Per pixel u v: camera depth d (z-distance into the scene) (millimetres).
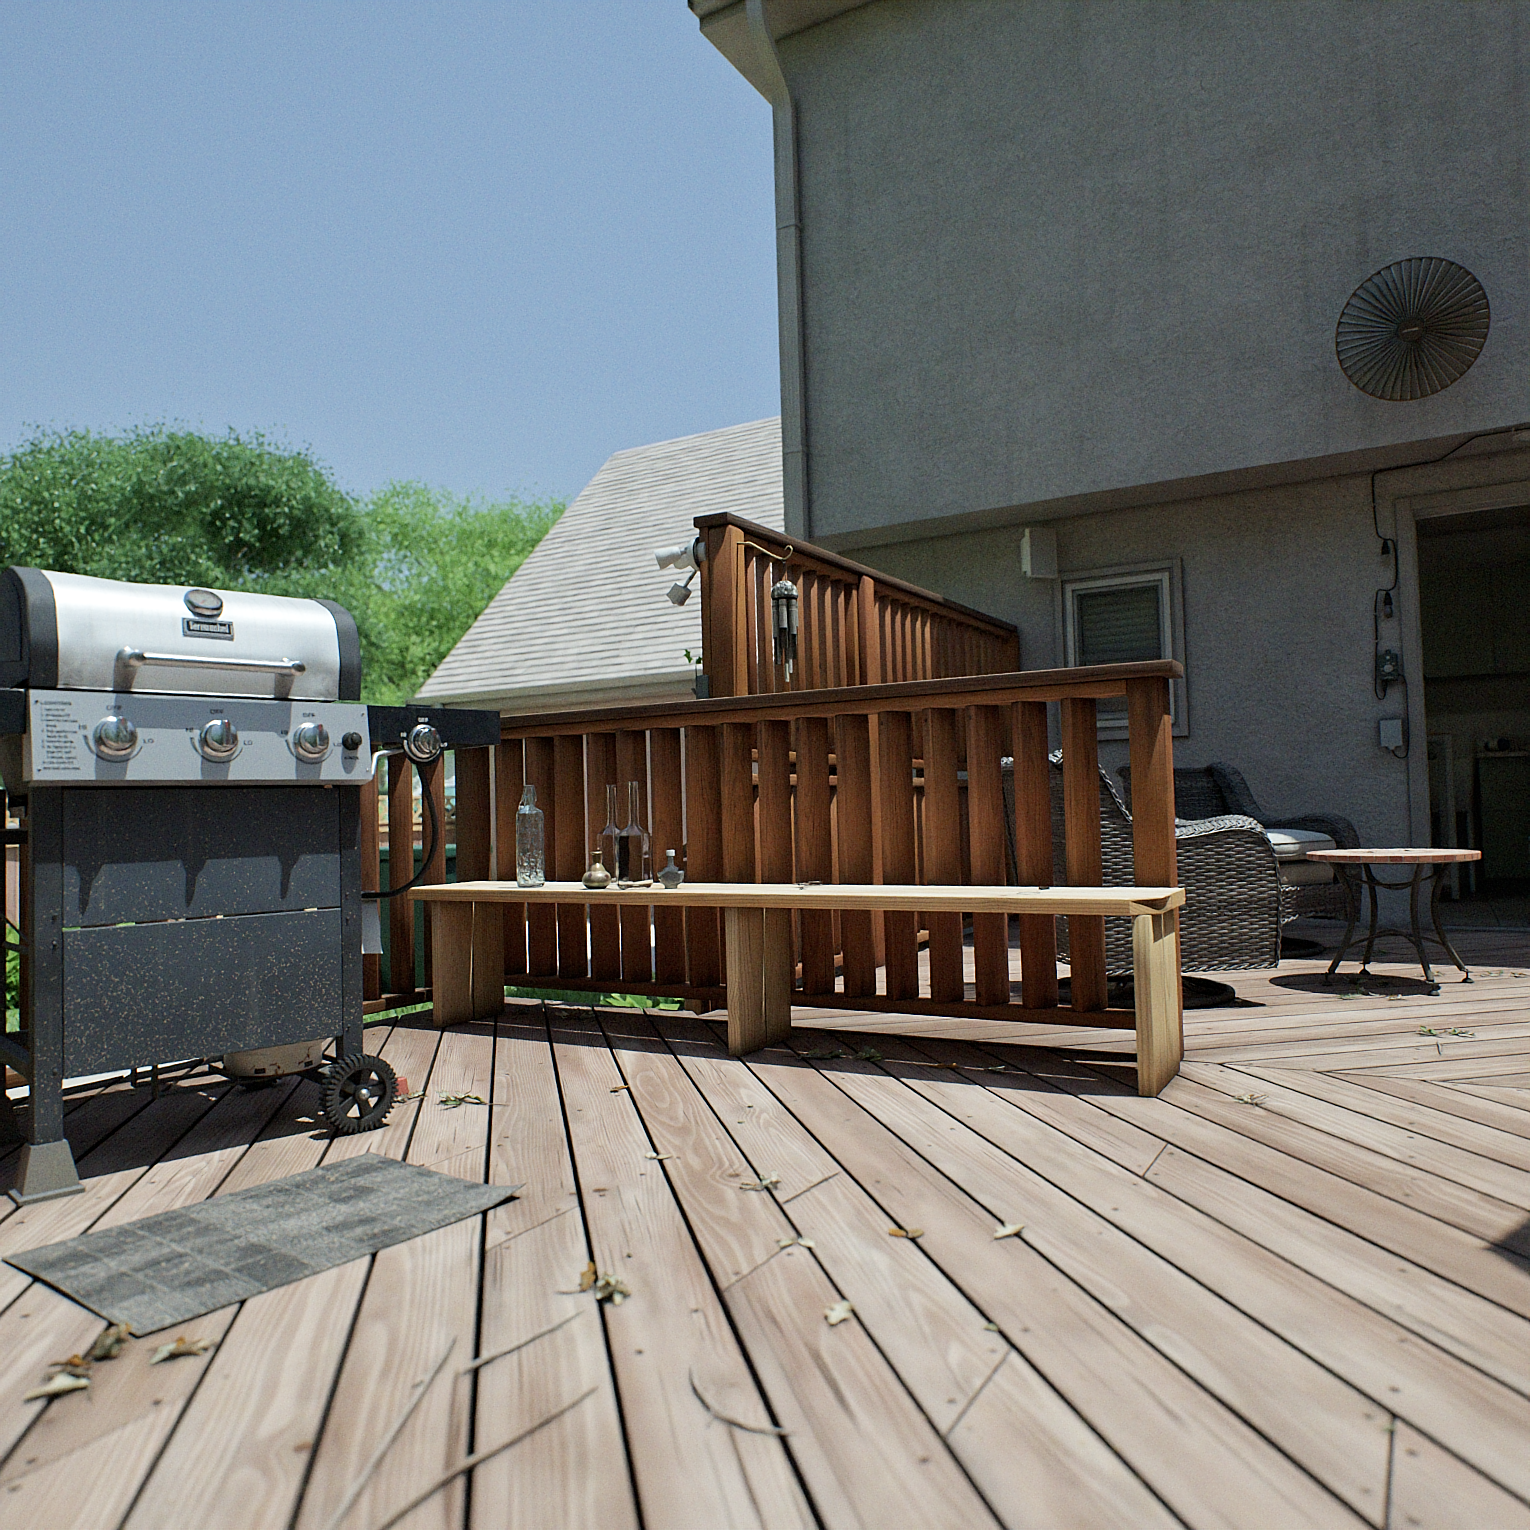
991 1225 1798
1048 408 6040
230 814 2320
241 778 2297
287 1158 2264
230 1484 1150
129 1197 2049
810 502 6743
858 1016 3625
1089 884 3007
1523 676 7670
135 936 2188
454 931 3691
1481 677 7736
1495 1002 3567
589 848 3809
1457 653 7594
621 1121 2468
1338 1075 2697
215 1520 1091
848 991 3316
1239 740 5940
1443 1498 1074
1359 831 5655
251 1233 1826
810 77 6800
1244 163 5579
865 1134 2317
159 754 2201
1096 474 5907
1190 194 5702
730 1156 2195
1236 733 5948
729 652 3844
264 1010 2346
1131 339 5832
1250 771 5910
